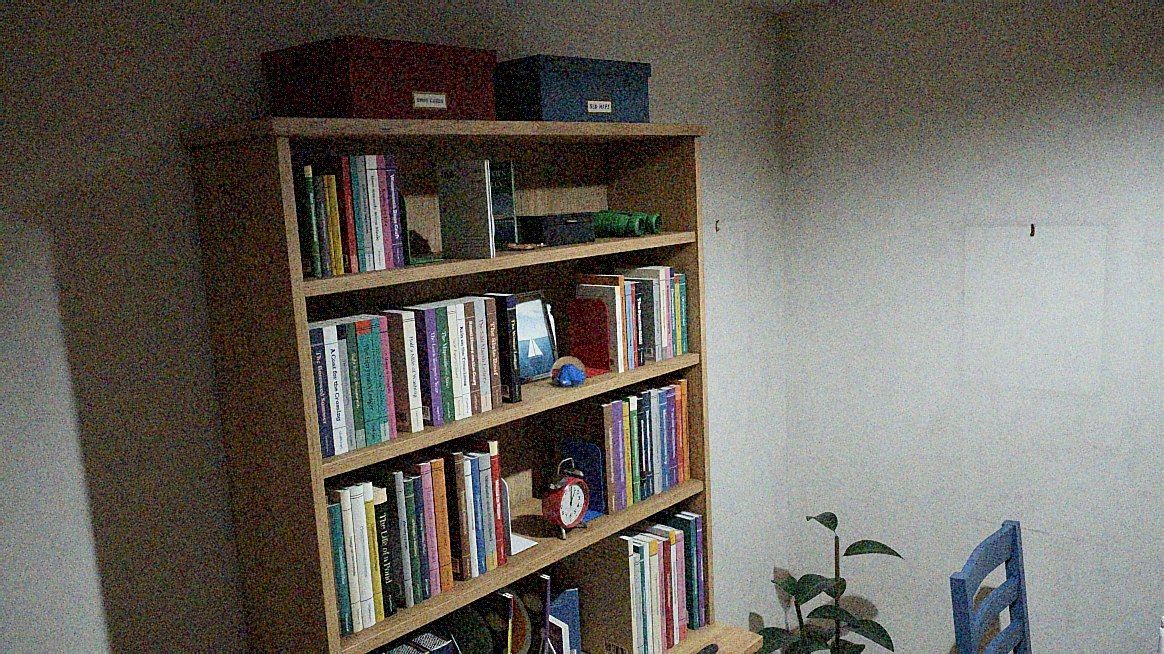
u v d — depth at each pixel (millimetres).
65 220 1324
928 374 2564
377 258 1439
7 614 1305
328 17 1613
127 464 1413
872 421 2702
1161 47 2077
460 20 1829
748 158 2635
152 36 1395
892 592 2743
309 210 1350
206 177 1404
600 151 2121
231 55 1488
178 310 1454
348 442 1410
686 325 2044
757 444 2784
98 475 1383
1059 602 2418
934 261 2504
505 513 1711
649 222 1960
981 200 2395
